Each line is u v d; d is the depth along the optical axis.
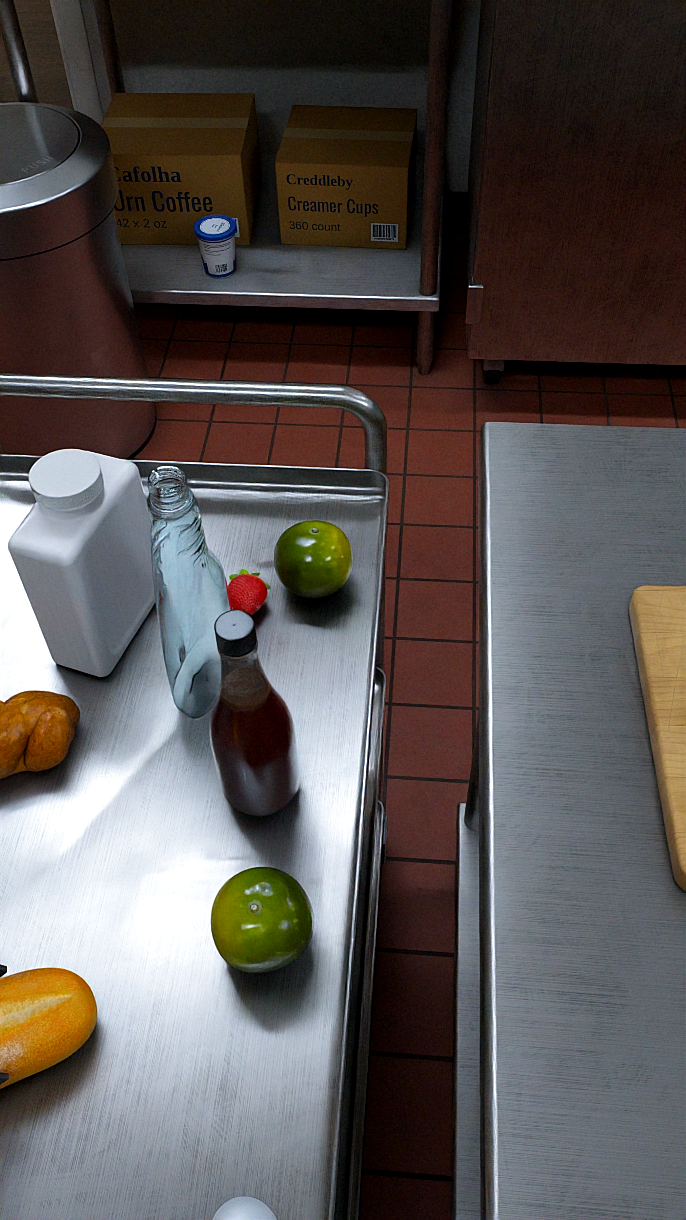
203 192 2.361
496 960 0.651
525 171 1.918
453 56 2.574
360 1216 1.364
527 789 0.728
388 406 2.413
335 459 2.301
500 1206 0.565
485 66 2.005
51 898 0.780
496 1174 0.575
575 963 0.649
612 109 1.821
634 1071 0.608
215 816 0.821
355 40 2.564
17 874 0.793
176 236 2.450
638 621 0.795
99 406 2.161
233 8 2.531
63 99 3.453
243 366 2.521
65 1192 0.655
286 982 0.736
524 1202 0.566
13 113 1.959
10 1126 0.680
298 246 2.453
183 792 0.836
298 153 2.329
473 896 1.410
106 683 0.907
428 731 1.840
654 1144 0.583
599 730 0.758
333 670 0.910
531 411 2.391
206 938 0.758
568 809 0.717
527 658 0.801
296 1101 0.686
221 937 0.707
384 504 1.036
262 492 1.056
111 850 0.804
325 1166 0.661
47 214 1.810
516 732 0.758
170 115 2.415
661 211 1.957
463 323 2.614
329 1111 0.681
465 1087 1.255
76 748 0.865
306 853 0.799
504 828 0.709
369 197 2.343
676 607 0.802
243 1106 0.685
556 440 0.961
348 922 0.762
